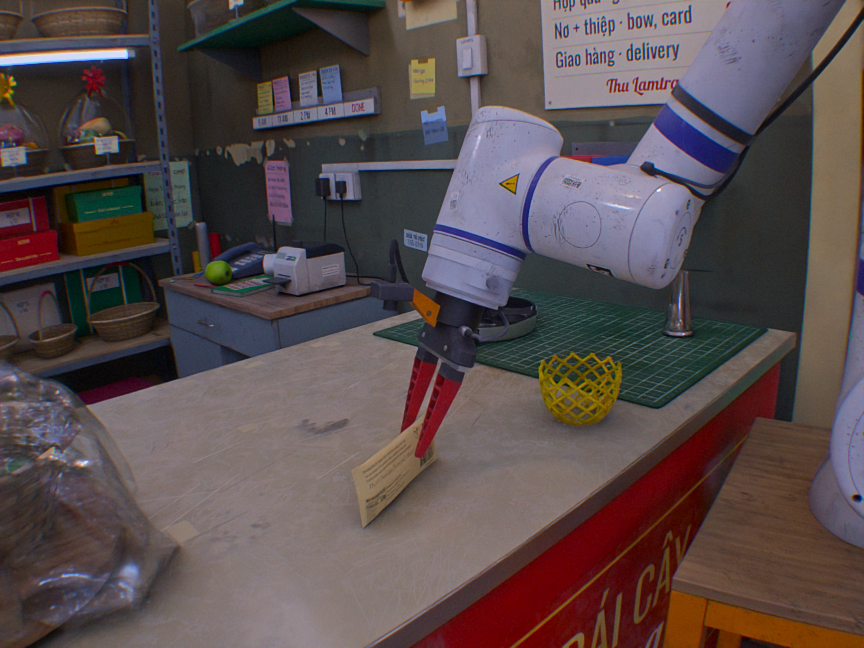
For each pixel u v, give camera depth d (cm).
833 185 110.7
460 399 93.0
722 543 65.9
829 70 105.8
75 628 46.8
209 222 294.2
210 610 50.2
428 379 72.7
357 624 48.7
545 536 60.6
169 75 275.2
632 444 76.1
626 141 139.9
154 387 103.0
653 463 75.2
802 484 75.3
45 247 220.3
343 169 211.6
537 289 167.4
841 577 57.2
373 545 59.3
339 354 115.8
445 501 66.5
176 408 94.0
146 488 70.5
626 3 130.7
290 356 116.0
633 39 131.9
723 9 116.3
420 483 70.4
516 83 157.4
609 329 120.6
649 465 74.5
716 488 98.8
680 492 87.7
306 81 215.8
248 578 54.6
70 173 217.1
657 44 128.3
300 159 230.1
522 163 63.1
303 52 216.0
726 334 113.4
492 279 64.0
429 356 72.3
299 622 48.9
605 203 57.5
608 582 76.4
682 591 61.1
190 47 215.6
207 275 209.4
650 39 129.1
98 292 261.9
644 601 86.1
